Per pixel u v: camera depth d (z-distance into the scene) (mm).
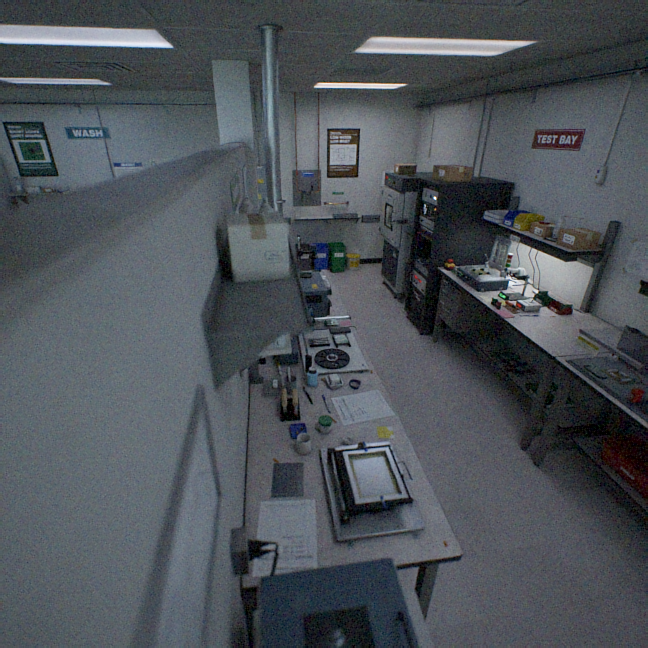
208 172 1004
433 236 3913
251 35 2315
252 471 1588
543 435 2606
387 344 4285
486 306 3112
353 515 1378
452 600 1935
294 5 1770
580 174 3001
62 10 1840
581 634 1802
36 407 246
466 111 4601
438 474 2652
